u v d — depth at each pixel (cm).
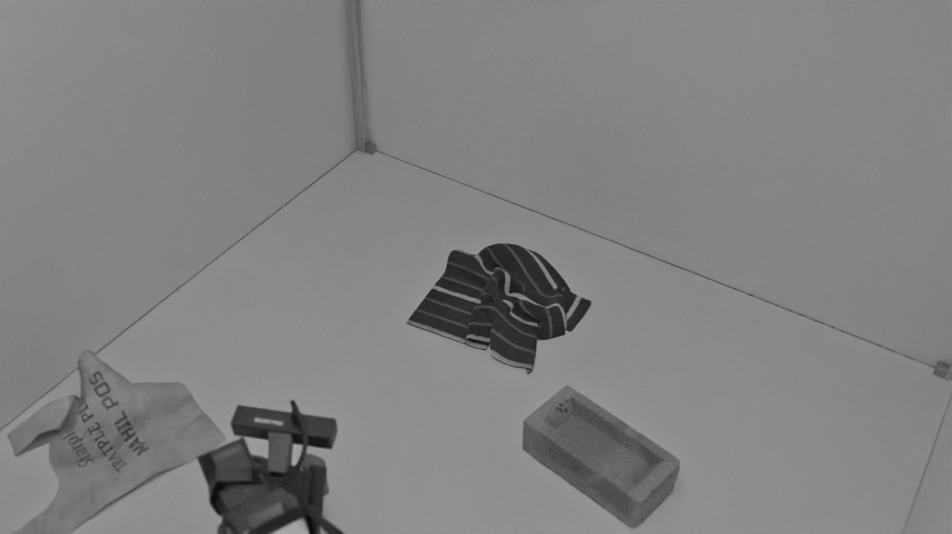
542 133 182.6
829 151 153.1
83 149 145.7
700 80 158.5
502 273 175.2
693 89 160.1
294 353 165.2
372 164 206.0
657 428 154.3
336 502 143.0
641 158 173.7
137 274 166.1
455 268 180.1
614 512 141.3
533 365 163.2
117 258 160.5
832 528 140.6
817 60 145.7
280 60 177.5
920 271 156.1
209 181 173.2
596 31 163.8
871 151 149.2
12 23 126.9
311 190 199.0
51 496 142.5
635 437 144.5
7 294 143.2
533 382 161.2
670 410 157.1
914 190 148.9
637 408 157.4
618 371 163.3
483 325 169.1
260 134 180.5
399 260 183.3
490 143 191.0
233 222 183.3
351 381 160.7
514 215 193.9
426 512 142.0
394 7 184.3
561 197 189.1
